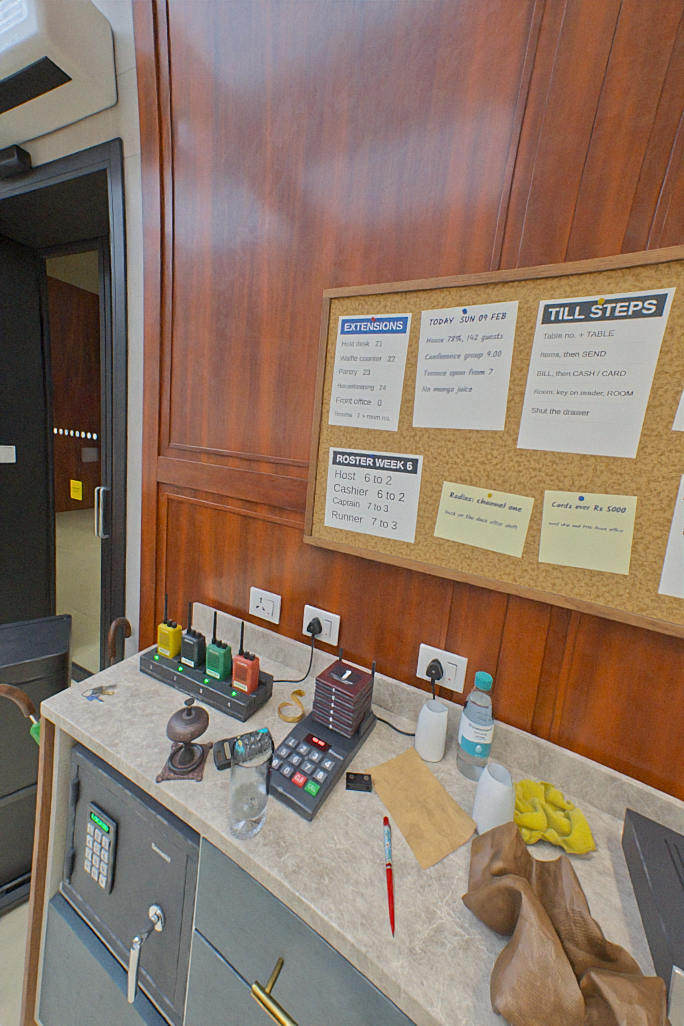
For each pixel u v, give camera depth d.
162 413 1.300
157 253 1.228
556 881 0.576
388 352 0.889
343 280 0.949
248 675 0.896
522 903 0.500
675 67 0.655
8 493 2.023
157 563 1.382
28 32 1.088
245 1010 0.642
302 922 0.576
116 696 0.923
